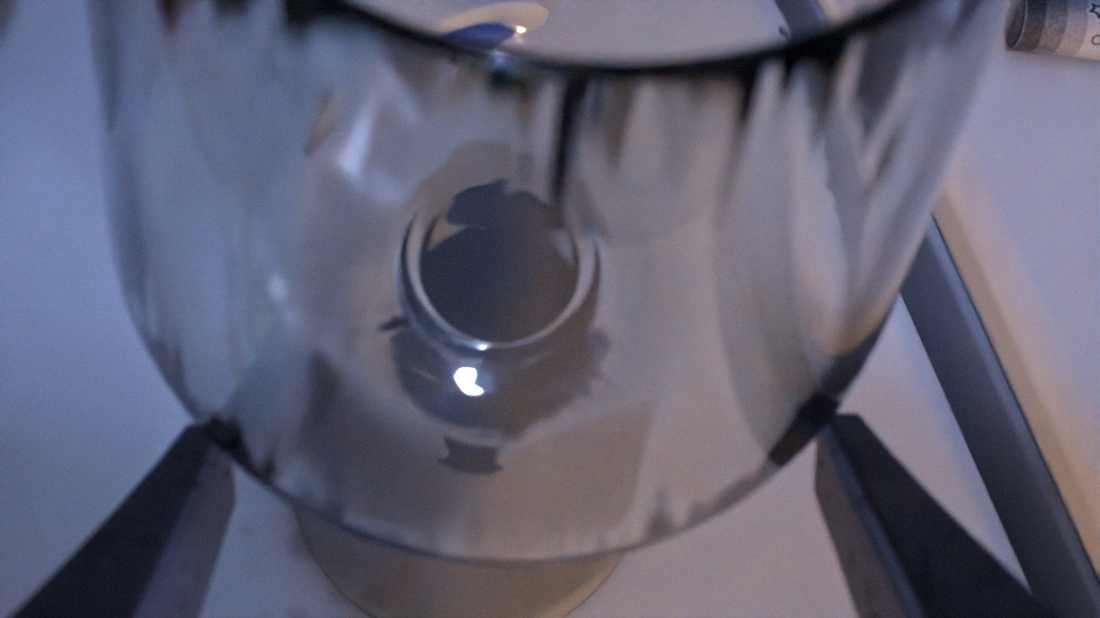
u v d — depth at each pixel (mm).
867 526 142
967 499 308
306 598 291
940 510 143
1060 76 341
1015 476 345
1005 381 340
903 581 132
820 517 304
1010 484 349
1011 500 351
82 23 326
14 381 300
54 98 320
